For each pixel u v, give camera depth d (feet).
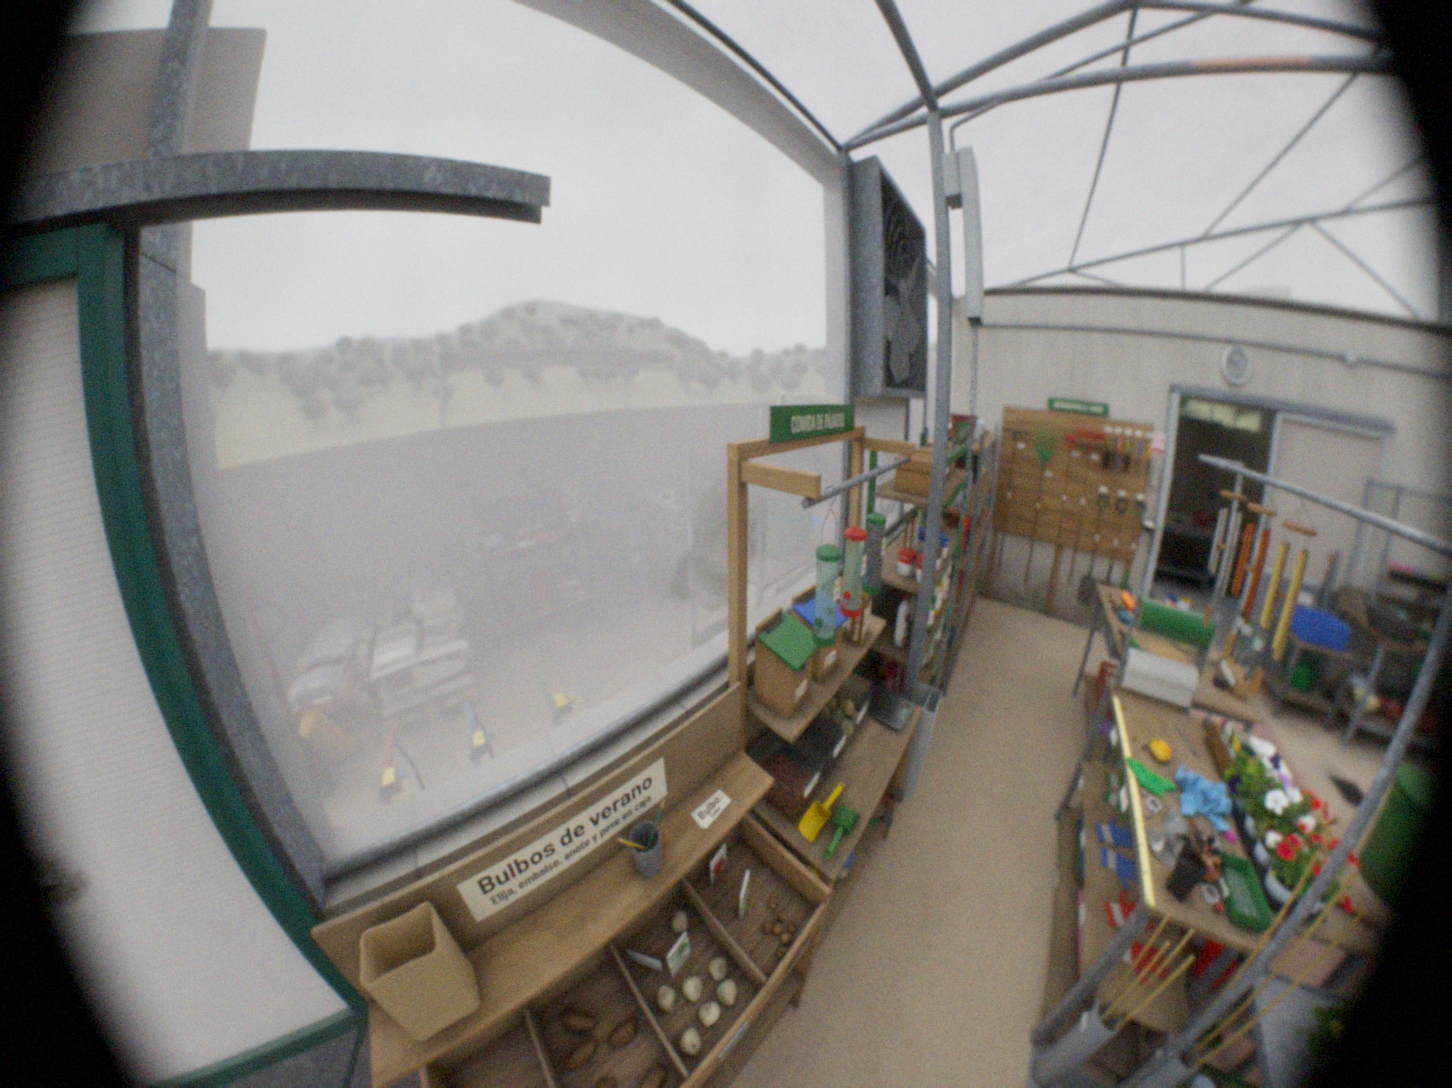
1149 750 2.579
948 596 7.148
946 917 3.751
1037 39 2.375
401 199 1.251
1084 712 6.346
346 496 1.471
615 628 2.992
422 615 1.857
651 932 2.495
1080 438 8.830
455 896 1.353
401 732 1.742
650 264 2.819
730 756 3.086
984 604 11.928
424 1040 0.854
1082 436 8.990
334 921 0.847
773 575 4.613
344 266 1.295
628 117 2.422
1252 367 4.259
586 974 2.067
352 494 1.497
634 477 2.977
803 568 5.161
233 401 0.927
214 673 0.773
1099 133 3.416
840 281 5.095
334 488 1.414
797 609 4.002
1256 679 1.231
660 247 2.863
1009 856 4.231
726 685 3.684
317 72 0.892
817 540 5.371
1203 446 9.347
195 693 0.632
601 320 2.583
